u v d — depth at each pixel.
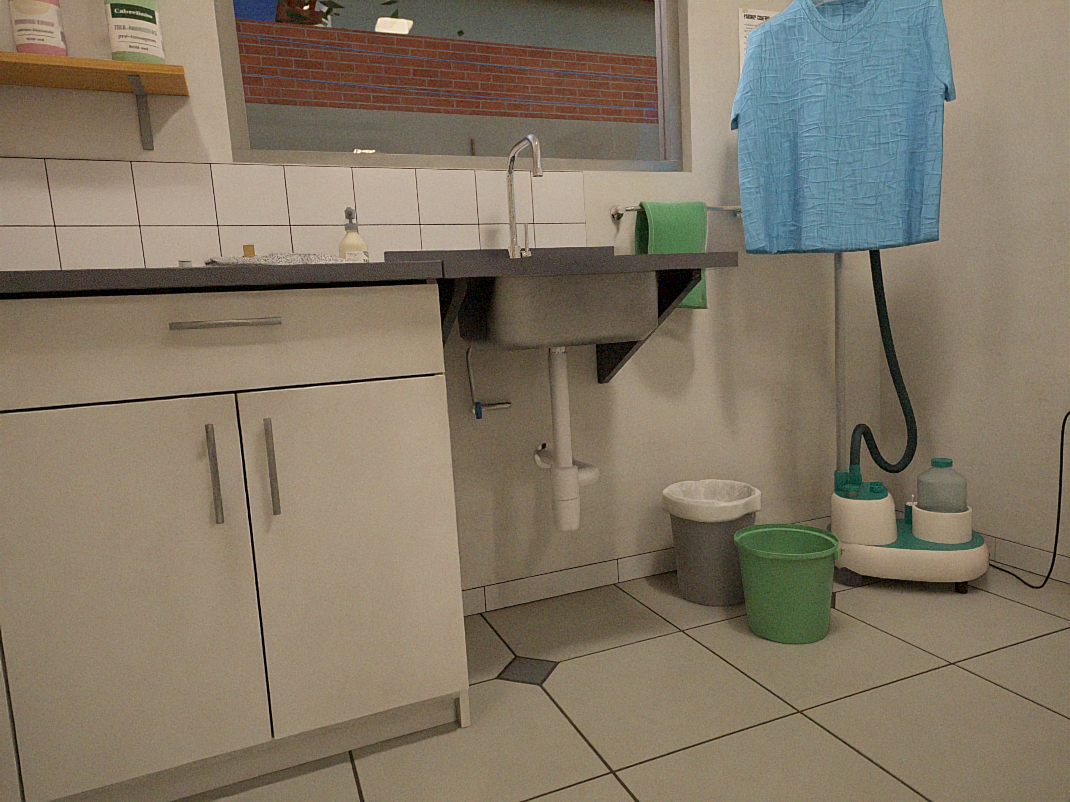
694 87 2.028
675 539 1.927
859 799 1.136
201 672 1.187
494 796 1.190
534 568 1.977
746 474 2.220
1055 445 1.897
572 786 1.205
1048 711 1.345
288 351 1.192
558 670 1.592
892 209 1.795
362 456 1.253
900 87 1.752
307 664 1.250
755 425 2.216
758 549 1.812
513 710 1.443
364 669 1.289
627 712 1.411
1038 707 1.359
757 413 2.215
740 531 1.786
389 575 1.290
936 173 1.704
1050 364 1.887
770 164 1.890
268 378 1.184
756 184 1.857
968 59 2.010
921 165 1.772
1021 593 1.859
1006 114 1.929
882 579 1.996
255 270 1.138
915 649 1.597
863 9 1.751
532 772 1.246
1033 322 1.916
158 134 1.550
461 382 1.850
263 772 1.288
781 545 1.814
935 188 1.710
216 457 1.132
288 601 1.228
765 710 1.392
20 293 1.053
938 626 1.701
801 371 2.264
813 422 2.301
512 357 1.897
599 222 1.956
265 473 1.196
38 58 1.344
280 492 1.207
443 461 1.309
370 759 1.313
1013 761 1.210
